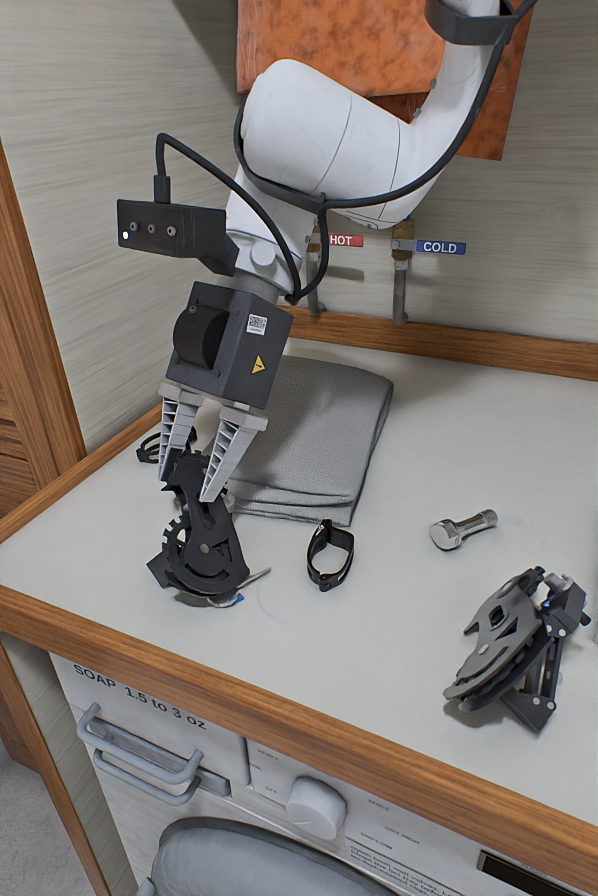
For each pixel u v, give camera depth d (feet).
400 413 2.423
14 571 1.700
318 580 1.601
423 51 1.792
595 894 1.075
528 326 2.656
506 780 1.163
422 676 1.364
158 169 1.338
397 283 2.664
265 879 1.705
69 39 1.747
